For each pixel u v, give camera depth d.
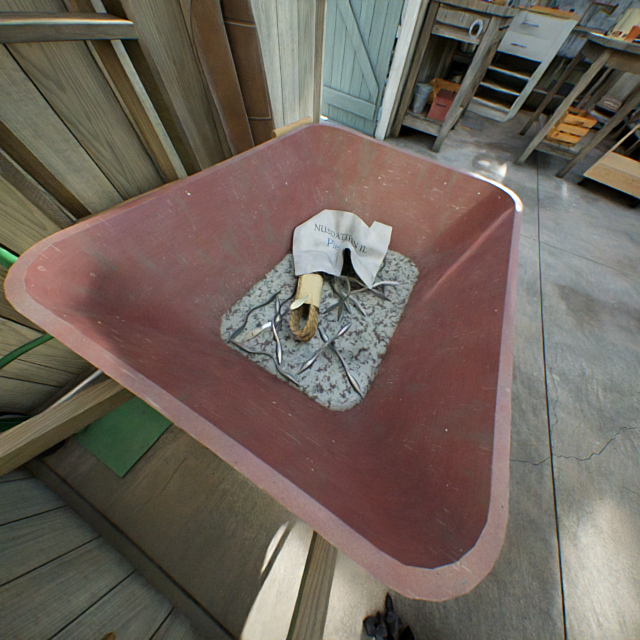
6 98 0.414
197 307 0.421
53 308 0.227
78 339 0.206
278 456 0.189
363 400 0.413
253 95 0.712
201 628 0.514
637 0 3.010
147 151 0.625
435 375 0.313
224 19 0.594
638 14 1.706
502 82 3.349
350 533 0.157
